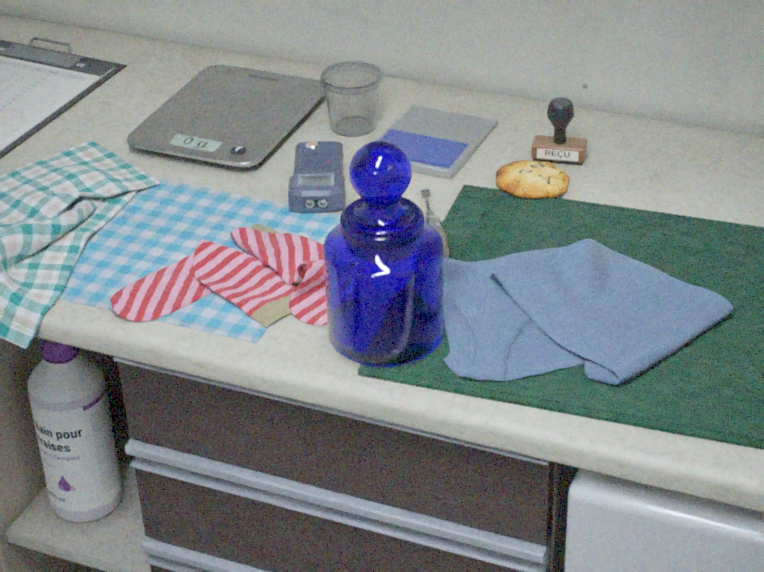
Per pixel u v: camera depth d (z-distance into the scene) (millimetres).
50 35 2055
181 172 1740
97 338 1495
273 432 1528
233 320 1495
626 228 1608
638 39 1770
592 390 1383
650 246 1578
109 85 1927
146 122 1804
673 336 1426
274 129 1781
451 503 1485
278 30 1956
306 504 1570
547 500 1434
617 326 1456
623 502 1350
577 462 1341
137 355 1486
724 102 1770
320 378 1418
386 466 1492
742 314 1474
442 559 1531
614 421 1350
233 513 1617
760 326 1457
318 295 1519
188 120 1805
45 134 1824
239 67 1918
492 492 1456
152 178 1720
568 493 1379
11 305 1515
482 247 1585
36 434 1809
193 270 1553
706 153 1743
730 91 1760
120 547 1817
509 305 1475
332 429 1494
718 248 1572
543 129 1801
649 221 1618
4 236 1556
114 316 1508
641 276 1520
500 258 1549
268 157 1763
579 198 1669
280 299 1516
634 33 1768
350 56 1935
